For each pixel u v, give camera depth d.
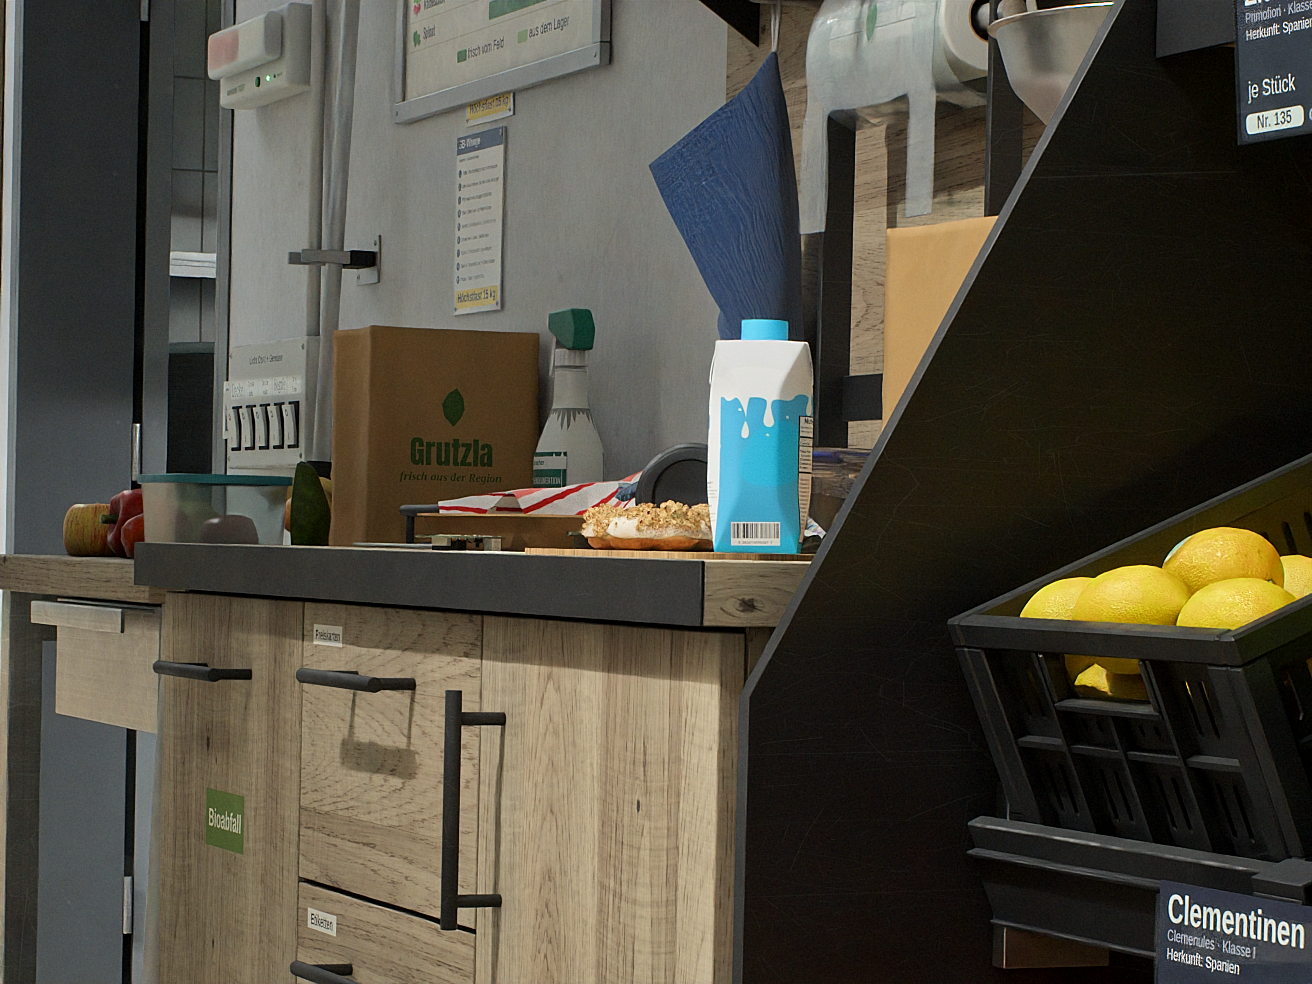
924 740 2.141
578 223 3.885
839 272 3.119
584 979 2.360
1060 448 2.170
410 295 4.371
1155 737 1.936
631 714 2.293
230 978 3.078
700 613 2.142
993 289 2.147
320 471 4.476
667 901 2.239
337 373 3.978
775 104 3.252
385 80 4.461
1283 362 2.230
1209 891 1.866
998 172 2.845
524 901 2.458
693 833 2.204
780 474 2.247
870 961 2.132
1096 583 1.964
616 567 2.257
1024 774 2.071
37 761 4.126
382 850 2.725
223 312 5.067
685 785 2.215
